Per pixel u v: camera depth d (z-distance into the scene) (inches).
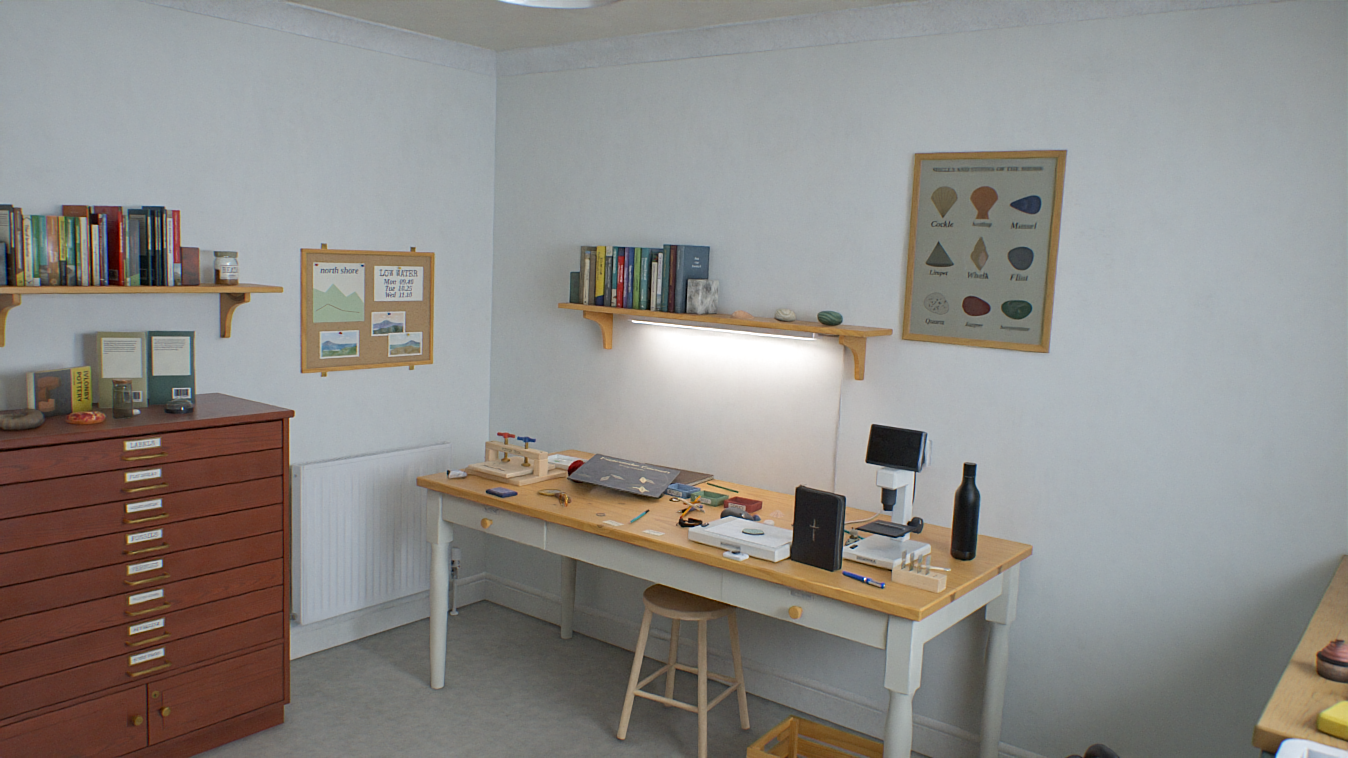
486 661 154.56
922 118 126.03
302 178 145.23
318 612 151.21
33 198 118.80
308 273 147.10
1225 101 105.91
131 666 115.14
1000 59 119.70
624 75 154.17
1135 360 113.03
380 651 156.51
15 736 106.33
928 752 131.00
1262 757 62.13
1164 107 109.44
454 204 166.95
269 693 129.12
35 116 118.02
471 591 178.51
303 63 143.40
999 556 115.31
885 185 129.66
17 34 115.70
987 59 120.62
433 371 167.37
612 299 149.53
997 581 118.03
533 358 170.30
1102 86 113.08
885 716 134.39
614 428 160.47
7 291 110.42
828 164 134.35
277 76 140.59
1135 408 113.39
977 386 124.21
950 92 123.64
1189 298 109.29
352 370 155.24
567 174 162.68
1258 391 105.97
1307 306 102.79
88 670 111.49
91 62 122.03
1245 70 104.61
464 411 173.50
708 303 142.43
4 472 102.90
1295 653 74.28
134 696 115.78
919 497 129.88
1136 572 114.56
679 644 155.01
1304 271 102.73
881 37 128.14
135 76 126.11
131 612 114.46
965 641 127.50
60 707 109.63
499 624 169.75
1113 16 111.54
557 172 163.97
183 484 117.51
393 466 158.93
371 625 162.54
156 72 128.00
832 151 133.86
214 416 120.13
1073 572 118.80
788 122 137.55
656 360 154.34
